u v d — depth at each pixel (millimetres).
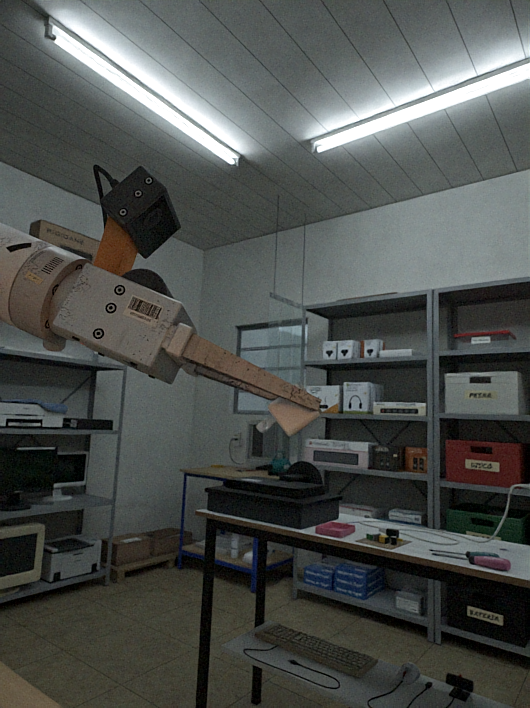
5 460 2809
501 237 3050
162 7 1937
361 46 2091
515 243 2994
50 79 2386
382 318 3469
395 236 3497
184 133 2789
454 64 2170
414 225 3419
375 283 3542
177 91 2432
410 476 2775
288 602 3061
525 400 2671
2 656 2233
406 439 3241
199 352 345
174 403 4325
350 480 3418
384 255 3529
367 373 3481
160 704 1915
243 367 348
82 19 2013
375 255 3574
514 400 2511
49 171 3299
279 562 3440
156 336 346
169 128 2747
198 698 1707
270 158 3013
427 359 2807
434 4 1868
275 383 350
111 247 390
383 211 3584
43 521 3312
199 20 1992
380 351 3036
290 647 1692
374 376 3445
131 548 3490
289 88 2374
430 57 2135
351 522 1703
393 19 1945
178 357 339
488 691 2119
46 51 2201
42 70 2325
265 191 3448
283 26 2003
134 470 3940
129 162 3135
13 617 2658
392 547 1382
